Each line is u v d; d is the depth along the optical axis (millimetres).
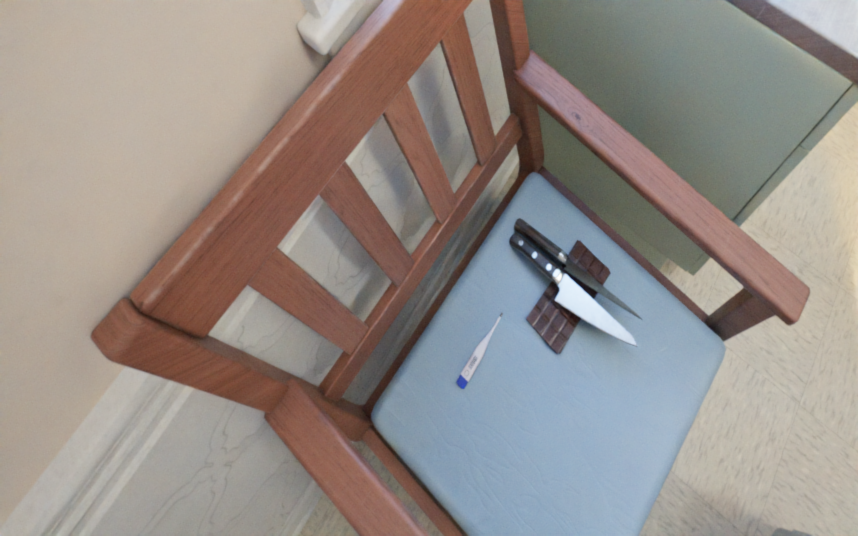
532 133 942
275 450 925
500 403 858
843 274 1407
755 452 1265
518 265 931
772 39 661
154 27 405
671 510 1225
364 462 635
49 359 452
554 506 810
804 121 720
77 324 460
